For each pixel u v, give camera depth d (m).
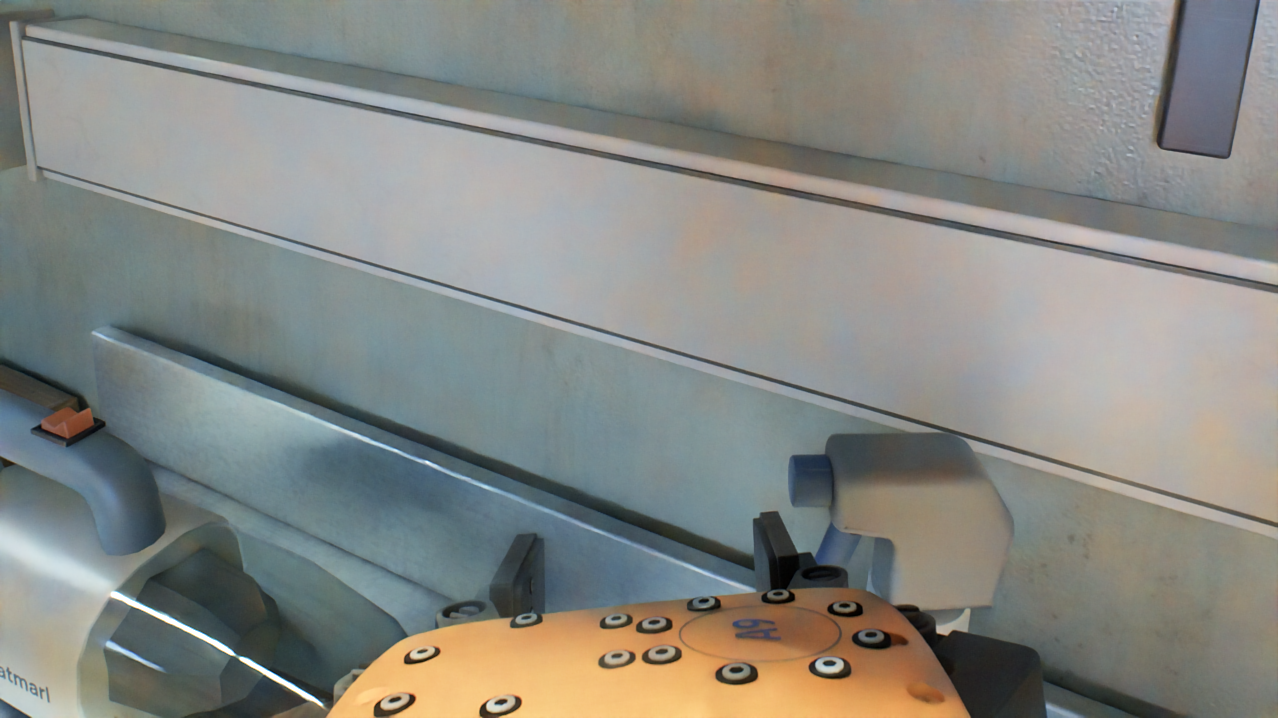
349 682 0.159
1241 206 0.307
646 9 0.388
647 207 0.359
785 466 0.401
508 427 0.466
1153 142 0.315
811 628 0.138
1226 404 0.283
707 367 0.364
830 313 0.334
